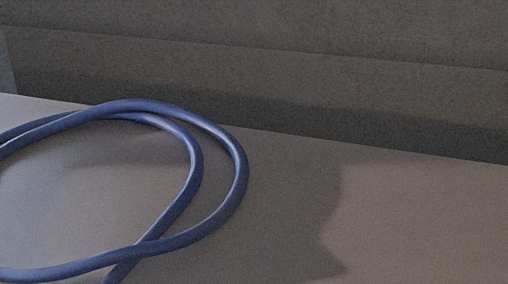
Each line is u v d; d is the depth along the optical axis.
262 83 0.843
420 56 0.783
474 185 0.584
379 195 0.586
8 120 0.692
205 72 0.858
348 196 0.588
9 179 0.637
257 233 0.570
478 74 0.773
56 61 0.907
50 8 0.883
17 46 0.915
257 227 0.574
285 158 0.624
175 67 0.866
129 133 0.664
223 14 0.826
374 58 0.797
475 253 0.538
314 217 0.576
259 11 0.814
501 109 0.780
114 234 0.582
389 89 0.805
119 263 0.550
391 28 0.781
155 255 0.553
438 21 0.765
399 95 0.804
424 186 0.588
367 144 0.835
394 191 0.587
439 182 0.590
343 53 0.805
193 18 0.838
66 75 0.911
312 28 0.804
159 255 0.564
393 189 0.589
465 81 0.779
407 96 0.802
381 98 0.811
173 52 0.860
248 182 0.609
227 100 0.863
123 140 0.658
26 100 0.711
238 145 0.627
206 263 0.554
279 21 0.812
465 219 0.561
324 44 0.807
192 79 0.866
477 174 0.592
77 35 0.886
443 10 0.760
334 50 0.806
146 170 0.629
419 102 0.801
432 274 0.529
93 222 0.593
